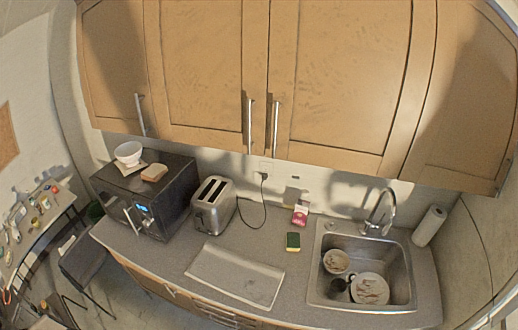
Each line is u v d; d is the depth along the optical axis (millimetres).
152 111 673
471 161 422
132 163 903
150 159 1019
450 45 305
